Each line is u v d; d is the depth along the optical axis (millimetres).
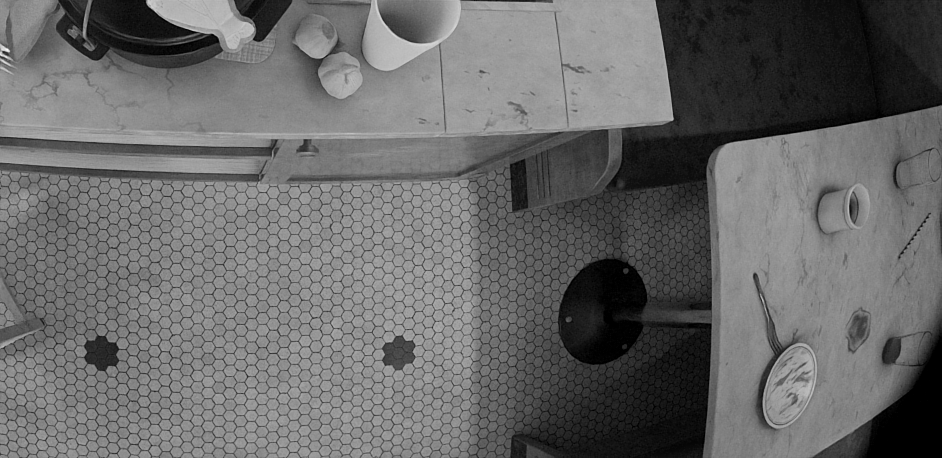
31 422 1373
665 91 819
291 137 796
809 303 839
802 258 871
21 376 1416
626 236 1610
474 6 847
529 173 1550
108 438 1375
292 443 1397
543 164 1477
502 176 1663
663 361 1474
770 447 737
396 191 1640
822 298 840
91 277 1524
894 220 892
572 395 1446
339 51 818
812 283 853
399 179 1505
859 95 1297
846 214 817
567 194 1343
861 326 811
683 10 1350
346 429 1414
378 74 810
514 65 822
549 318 1527
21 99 774
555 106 805
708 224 1623
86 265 1534
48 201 1583
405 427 1418
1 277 1391
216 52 776
